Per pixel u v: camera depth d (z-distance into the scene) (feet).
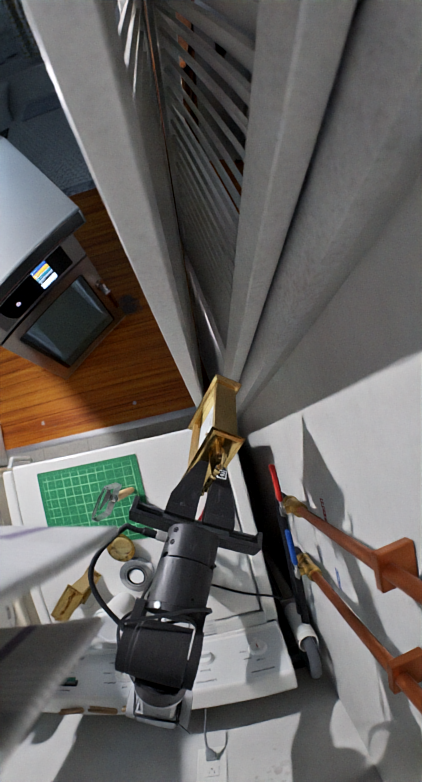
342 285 0.871
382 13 0.211
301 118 0.428
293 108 0.403
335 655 1.734
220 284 1.672
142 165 0.511
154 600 0.786
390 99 0.294
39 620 2.393
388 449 0.818
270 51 0.338
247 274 1.020
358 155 0.422
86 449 5.467
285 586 2.959
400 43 0.221
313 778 1.047
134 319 5.966
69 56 0.245
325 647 2.017
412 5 0.170
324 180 0.558
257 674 1.715
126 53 0.604
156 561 2.350
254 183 0.660
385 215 0.551
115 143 0.411
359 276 0.764
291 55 0.306
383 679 0.949
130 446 2.540
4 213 2.113
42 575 0.270
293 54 0.302
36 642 0.338
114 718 1.889
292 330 1.192
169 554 0.905
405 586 0.591
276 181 0.584
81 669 1.907
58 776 1.150
